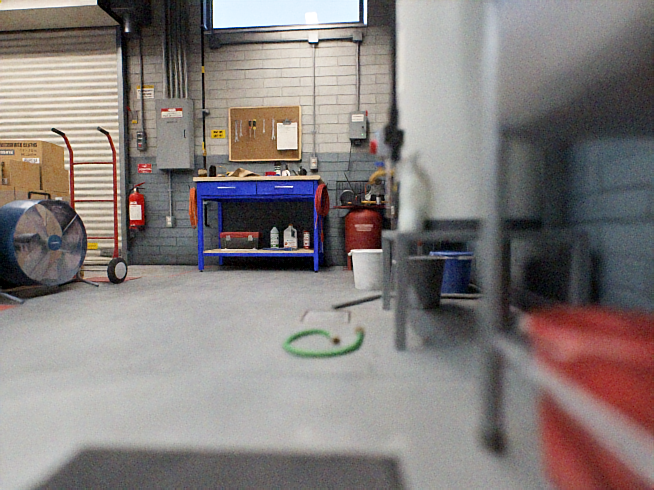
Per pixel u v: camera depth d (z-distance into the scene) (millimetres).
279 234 3877
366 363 1068
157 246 3991
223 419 756
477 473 587
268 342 1269
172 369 1027
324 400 839
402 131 1345
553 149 1447
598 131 539
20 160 2648
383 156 1431
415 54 1280
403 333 1181
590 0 349
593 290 1202
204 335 1355
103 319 1601
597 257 1181
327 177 3811
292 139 3766
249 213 3893
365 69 3735
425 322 1531
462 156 1185
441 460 620
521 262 1728
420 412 782
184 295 2175
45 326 1489
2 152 2640
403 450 649
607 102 416
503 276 624
